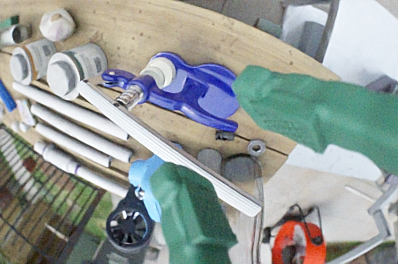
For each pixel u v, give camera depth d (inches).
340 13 10.33
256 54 8.62
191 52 9.24
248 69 2.72
